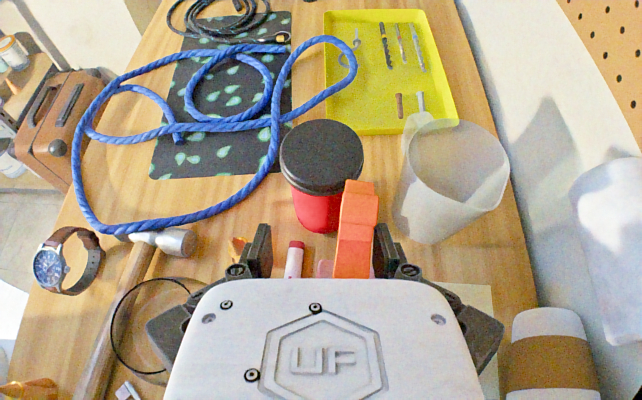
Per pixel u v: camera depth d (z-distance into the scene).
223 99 0.476
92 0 0.883
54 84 1.054
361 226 0.169
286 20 0.563
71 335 0.323
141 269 0.338
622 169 0.164
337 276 0.162
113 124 0.467
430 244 0.356
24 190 1.382
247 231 0.374
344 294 0.126
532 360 0.243
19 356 0.312
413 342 0.105
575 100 0.290
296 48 0.498
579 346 0.235
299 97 0.472
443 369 0.095
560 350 0.235
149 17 1.037
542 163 0.346
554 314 0.258
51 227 1.375
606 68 0.221
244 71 0.503
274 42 0.524
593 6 0.227
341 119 0.444
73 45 1.027
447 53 0.505
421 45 0.512
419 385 0.090
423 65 0.477
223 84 0.491
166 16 0.586
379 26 0.533
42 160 0.951
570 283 0.291
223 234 0.374
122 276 0.334
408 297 0.124
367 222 0.156
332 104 0.458
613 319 0.149
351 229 0.171
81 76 1.062
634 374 0.193
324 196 0.276
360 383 0.092
